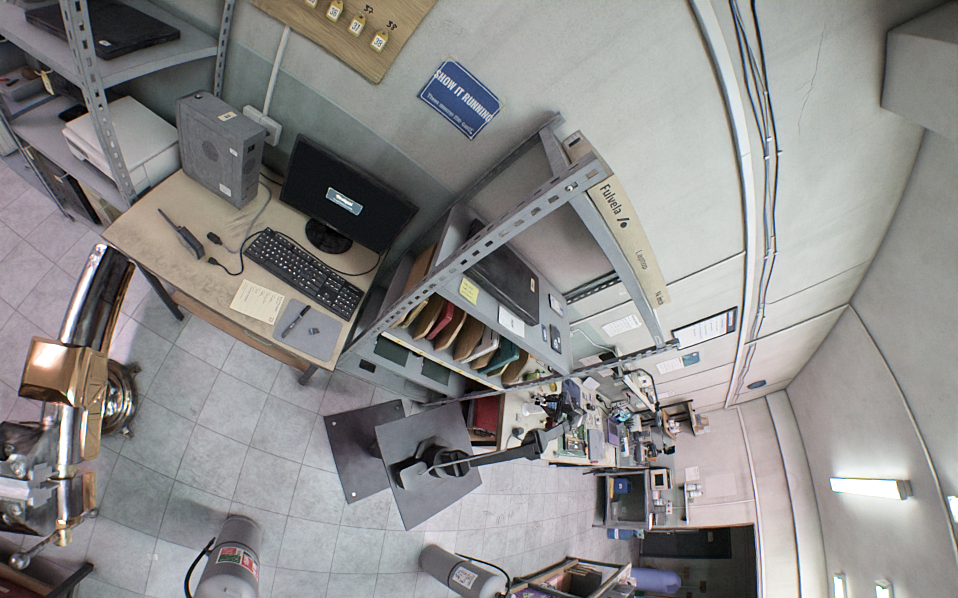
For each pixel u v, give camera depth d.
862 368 0.559
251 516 0.753
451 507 1.532
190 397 0.759
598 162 0.302
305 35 0.365
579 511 2.565
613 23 0.314
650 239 0.809
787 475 1.376
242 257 0.596
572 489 2.615
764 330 1.063
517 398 1.291
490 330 0.919
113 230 0.294
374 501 1.218
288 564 0.751
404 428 0.886
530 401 1.361
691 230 0.723
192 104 0.312
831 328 0.849
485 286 0.701
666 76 0.374
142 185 0.395
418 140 0.660
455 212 0.760
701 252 0.785
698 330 1.189
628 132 0.531
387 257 1.115
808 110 0.241
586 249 0.919
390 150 0.692
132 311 0.623
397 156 0.709
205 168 0.467
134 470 0.451
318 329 0.715
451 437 1.013
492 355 1.000
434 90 0.527
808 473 1.182
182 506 0.549
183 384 0.751
